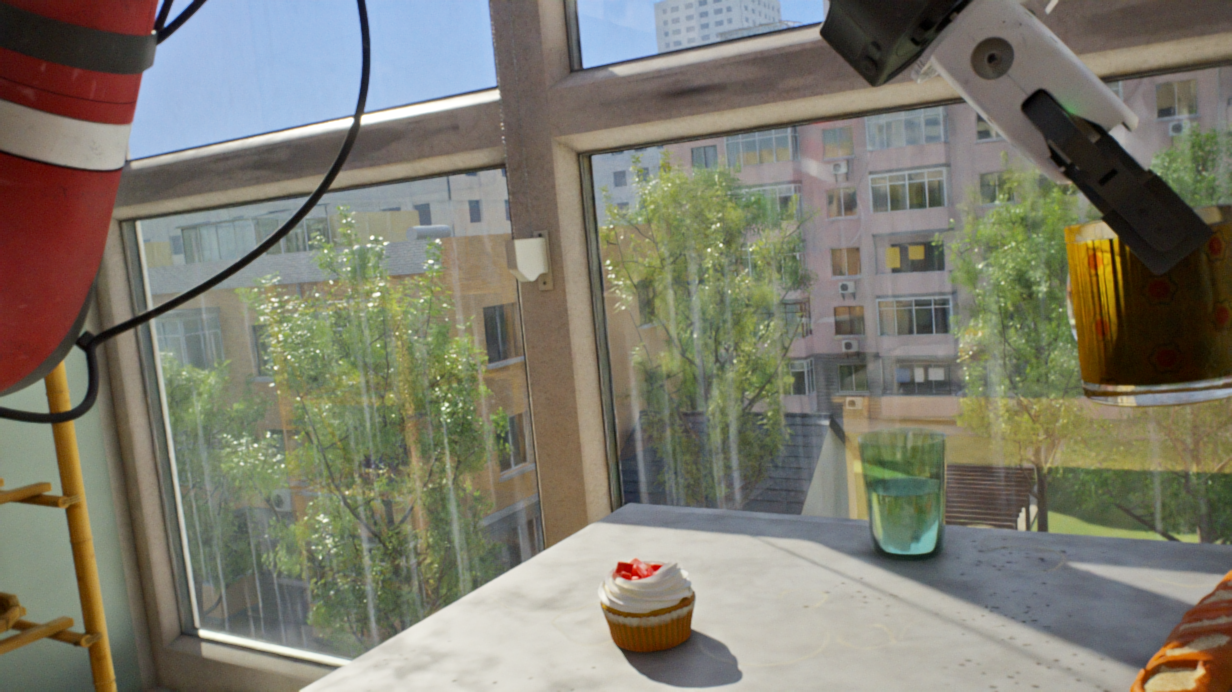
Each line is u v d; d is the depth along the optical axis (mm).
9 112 583
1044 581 697
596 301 1393
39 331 620
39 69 580
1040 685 548
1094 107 466
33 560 1826
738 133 1265
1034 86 476
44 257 613
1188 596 649
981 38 486
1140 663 563
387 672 645
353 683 633
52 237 616
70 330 650
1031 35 475
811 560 785
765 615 683
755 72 1183
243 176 1673
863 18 531
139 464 1961
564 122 1331
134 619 2000
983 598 677
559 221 1358
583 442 1396
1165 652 522
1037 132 480
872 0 518
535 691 598
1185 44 960
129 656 1989
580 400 1390
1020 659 582
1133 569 704
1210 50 959
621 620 638
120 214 1888
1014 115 484
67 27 577
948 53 498
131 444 1956
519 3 1339
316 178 1591
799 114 1184
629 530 910
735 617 684
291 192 1651
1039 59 474
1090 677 552
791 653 619
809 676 585
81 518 1464
